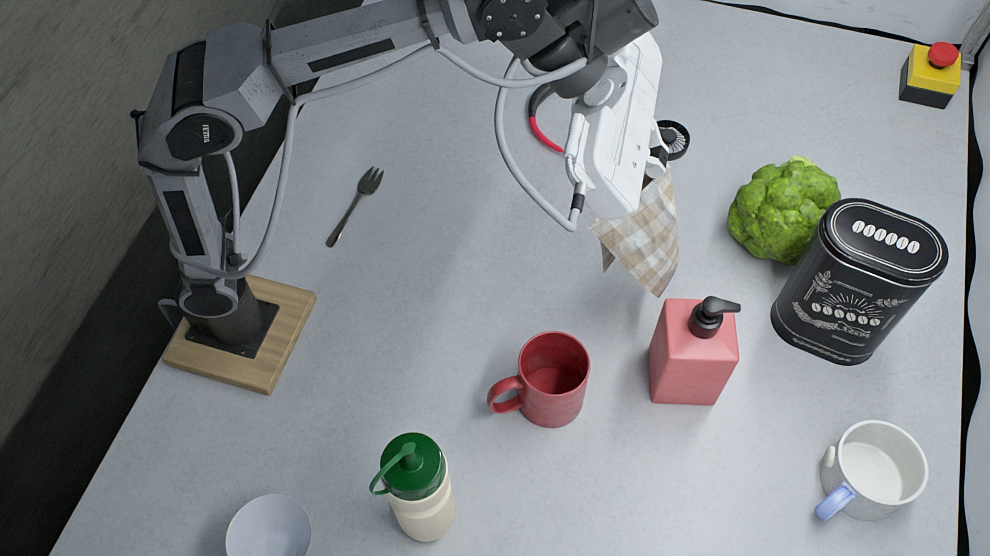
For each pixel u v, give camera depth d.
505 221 1.157
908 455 0.936
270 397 1.025
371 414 1.012
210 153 0.722
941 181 1.187
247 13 1.789
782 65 1.306
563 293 1.097
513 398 0.999
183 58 0.712
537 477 0.970
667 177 0.834
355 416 1.011
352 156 1.219
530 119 1.235
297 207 1.173
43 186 1.329
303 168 1.208
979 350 1.043
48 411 1.485
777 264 1.117
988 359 1.020
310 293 1.080
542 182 1.192
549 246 1.135
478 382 1.033
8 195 1.261
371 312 1.085
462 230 1.150
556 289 1.100
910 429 0.996
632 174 0.749
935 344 1.054
